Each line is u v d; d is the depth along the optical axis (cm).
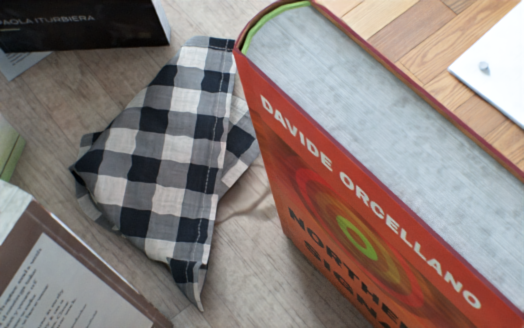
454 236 23.6
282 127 28.9
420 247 25.2
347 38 27.2
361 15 160.4
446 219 23.9
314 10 27.9
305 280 45.4
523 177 23.9
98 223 48.1
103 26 51.5
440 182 24.4
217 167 48.7
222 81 51.4
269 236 46.9
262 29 27.8
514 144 143.8
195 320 45.2
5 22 51.2
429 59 153.8
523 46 151.0
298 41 27.4
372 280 35.0
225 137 49.5
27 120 52.7
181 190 47.8
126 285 35.9
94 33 52.4
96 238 48.3
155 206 47.0
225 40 53.2
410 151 25.0
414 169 24.7
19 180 50.7
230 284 45.9
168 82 50.9
